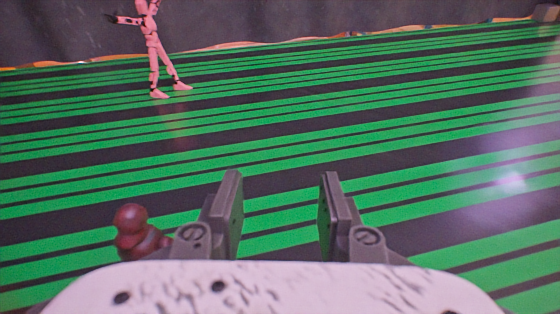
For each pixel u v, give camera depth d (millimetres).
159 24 590
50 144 375
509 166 328
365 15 704
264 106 443
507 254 243
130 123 411
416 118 410
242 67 562
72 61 594
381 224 269
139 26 594
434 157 343
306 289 64
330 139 374
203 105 448
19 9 545
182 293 63
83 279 67
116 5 570
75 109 445
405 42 661
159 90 491
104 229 269
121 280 66
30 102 464
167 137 383
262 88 490
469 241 253
